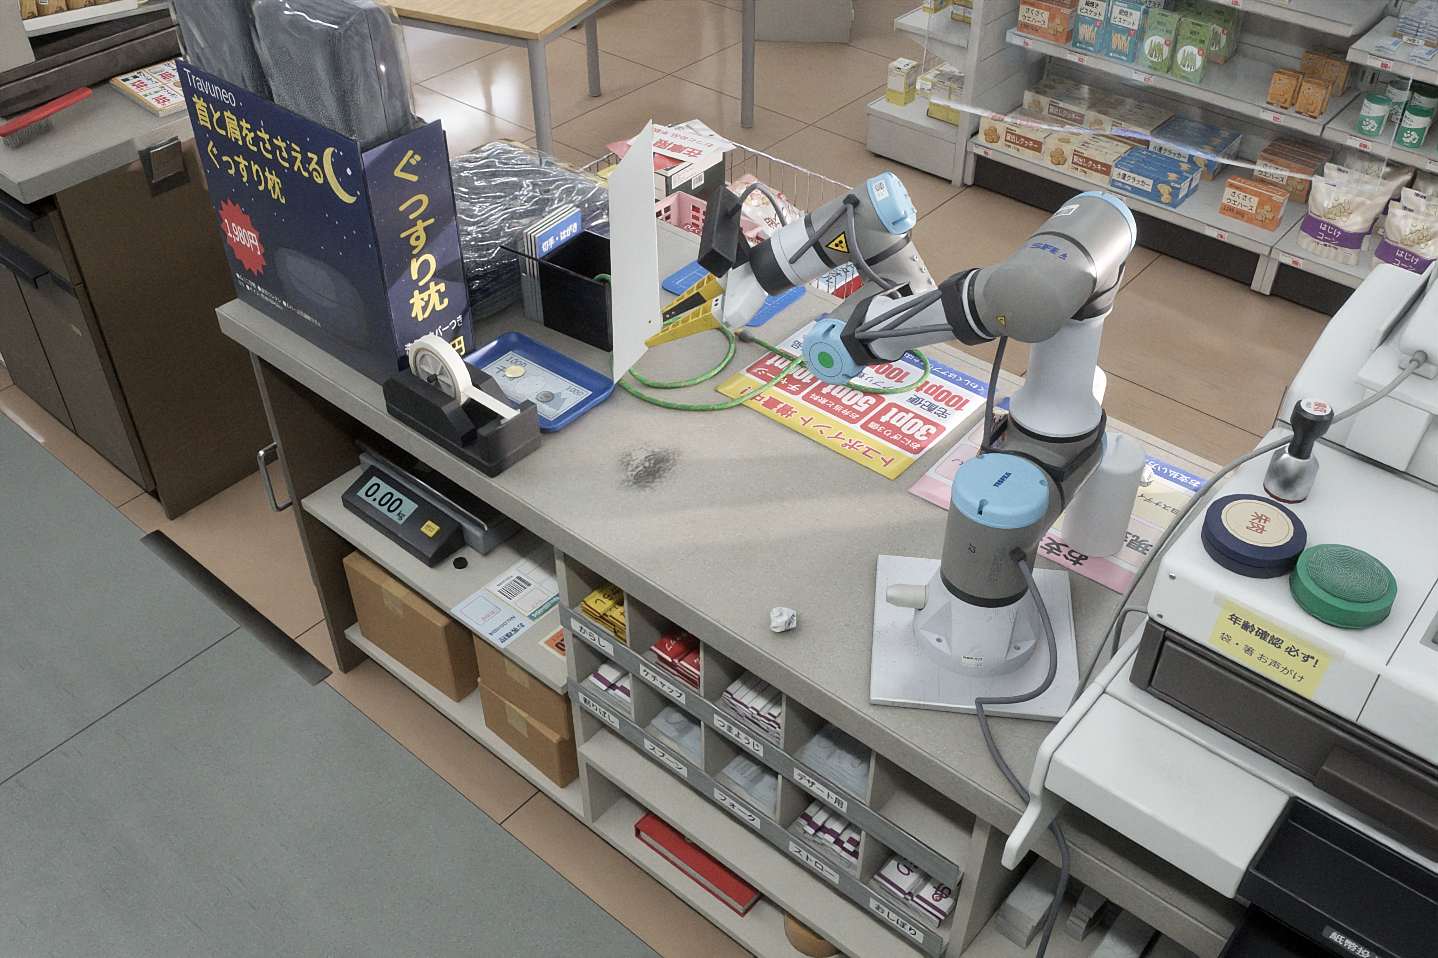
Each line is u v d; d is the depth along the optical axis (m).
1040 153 3.585
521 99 4.269
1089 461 1.303
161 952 1.961
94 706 2.328
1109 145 3.518
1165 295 3.356
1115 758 1.050
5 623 2.483
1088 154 3.489
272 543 2.654
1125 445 1.395
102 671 2.391
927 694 1.297
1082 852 1.170
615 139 4.041
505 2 2.976
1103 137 3.555
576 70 4.445
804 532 1.495
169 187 2.376
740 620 1.390
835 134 4.064
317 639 2.453
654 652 1.660
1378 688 0.931
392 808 2.163
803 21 4.585
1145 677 1.083
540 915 2.012
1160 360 3.135
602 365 1.745
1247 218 3.335
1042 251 1.106
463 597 1.949
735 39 4.648
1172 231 3.444
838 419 1.652
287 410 2.017
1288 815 1.018
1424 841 0.938
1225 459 2.850
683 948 1.970
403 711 2.321
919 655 1.337
